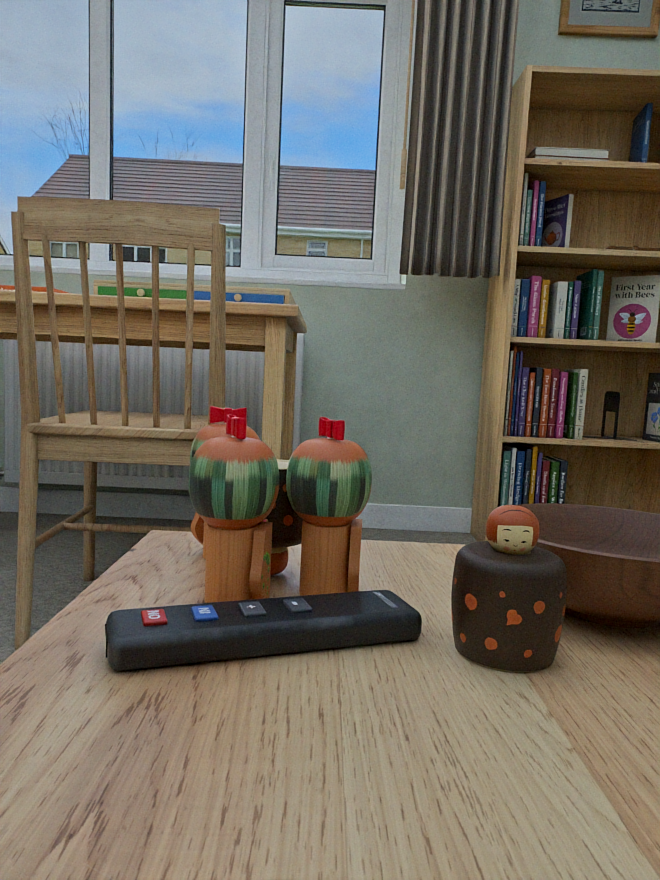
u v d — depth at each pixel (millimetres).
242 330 1611
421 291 2434
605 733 285
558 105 2303
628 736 284
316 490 409
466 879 199
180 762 249
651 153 2349
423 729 281
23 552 1314
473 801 235
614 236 2379
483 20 2089
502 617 334
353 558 426
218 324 1274
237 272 2605
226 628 335
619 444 2195
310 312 2443
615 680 337
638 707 310
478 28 2133
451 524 2511
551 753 268
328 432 430
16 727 269
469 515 2507
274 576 479
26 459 1308
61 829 212
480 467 2396
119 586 443
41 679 309
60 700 291
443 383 2469
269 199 2593
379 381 2469
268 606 367
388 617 364
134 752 255
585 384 2196
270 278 2436
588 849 214
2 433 2495
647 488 2475
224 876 195
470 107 2159
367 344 2455
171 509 2508
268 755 256
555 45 2343
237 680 317
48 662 327
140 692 301
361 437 2492
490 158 2129
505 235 2206
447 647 367
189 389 1313
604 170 2136
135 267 2604
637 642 389
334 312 2443
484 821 225
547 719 294
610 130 2341
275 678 320
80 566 1881
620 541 500
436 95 2114
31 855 200
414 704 302
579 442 2195
